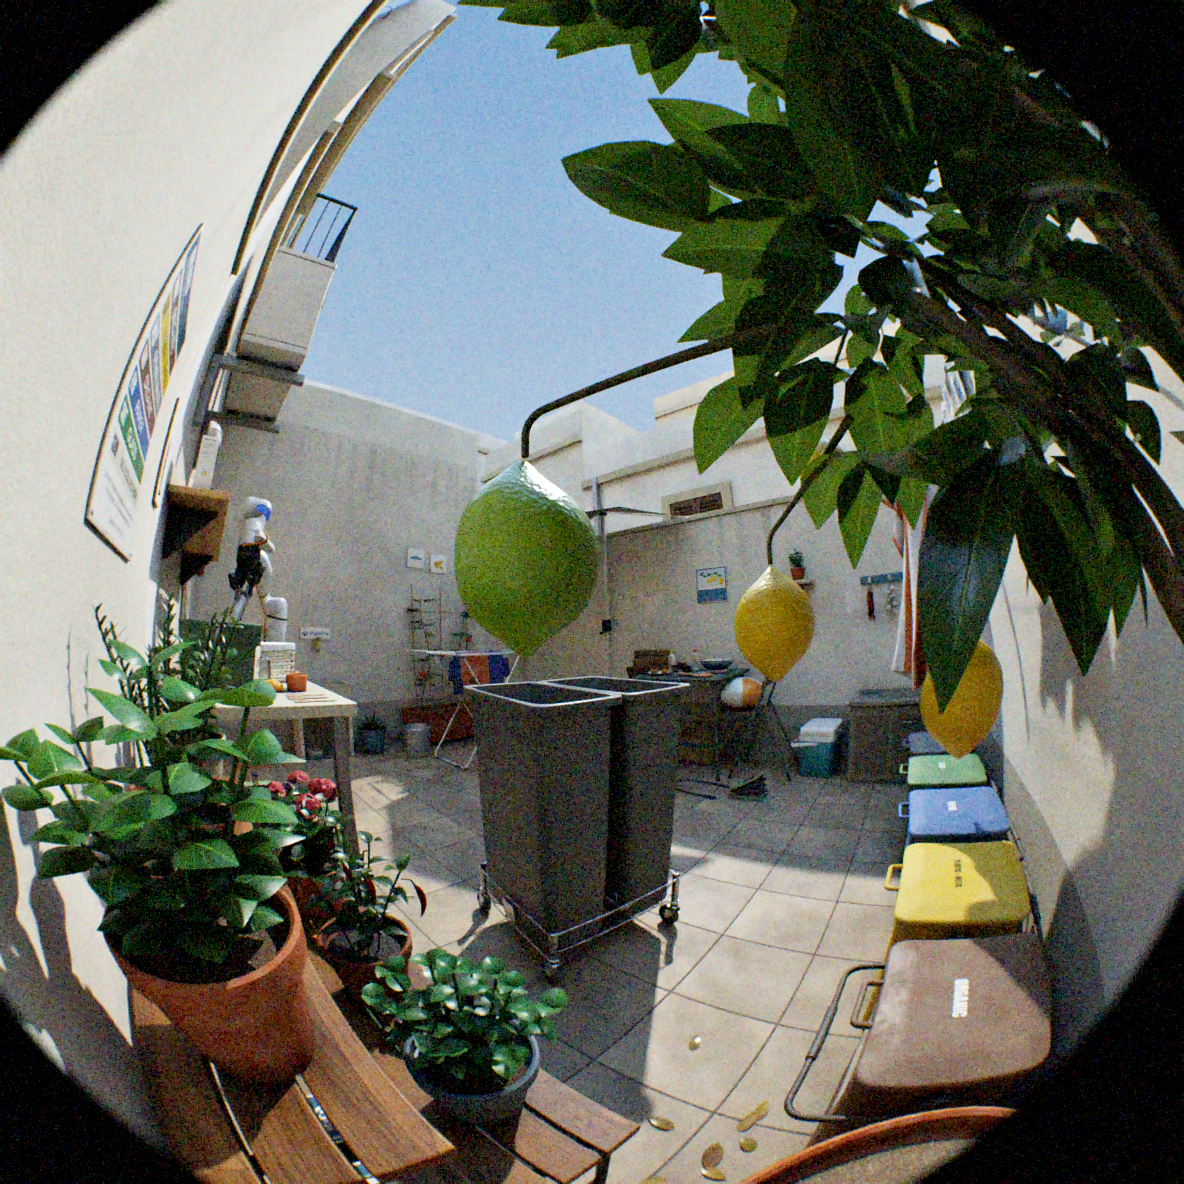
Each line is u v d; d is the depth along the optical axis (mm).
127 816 83
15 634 115
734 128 86
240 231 599
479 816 2203
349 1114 90
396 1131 87
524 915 1030
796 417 194
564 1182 110
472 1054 233
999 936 277
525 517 144
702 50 168
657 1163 224
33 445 120
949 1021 177
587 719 1051
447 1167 85
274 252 1493
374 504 3956
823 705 2773
